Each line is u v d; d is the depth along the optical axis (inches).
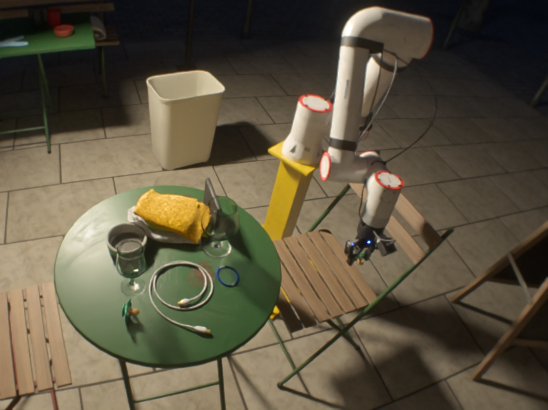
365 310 51.95
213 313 38.15
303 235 60.18
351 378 63.93
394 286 49.26
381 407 60.62
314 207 92.61
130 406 52.30
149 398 53.00
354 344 64.44
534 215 101.58
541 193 110.26
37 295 48.06
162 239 43.08
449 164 113.62
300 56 155.90
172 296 38.99
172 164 94.72
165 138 88.86
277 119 118.16
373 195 40.81
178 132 88.47
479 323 73.82
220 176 96.67
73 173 92.19
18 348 42.85
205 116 88.68
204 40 156.86
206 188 46.34
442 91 153.26
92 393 57.94
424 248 87.10
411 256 47.43
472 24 236.56
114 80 125.56
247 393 60.82
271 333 68.80
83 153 97.71
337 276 55.39
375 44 38.42
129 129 106.67
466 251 88.05
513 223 97.72
